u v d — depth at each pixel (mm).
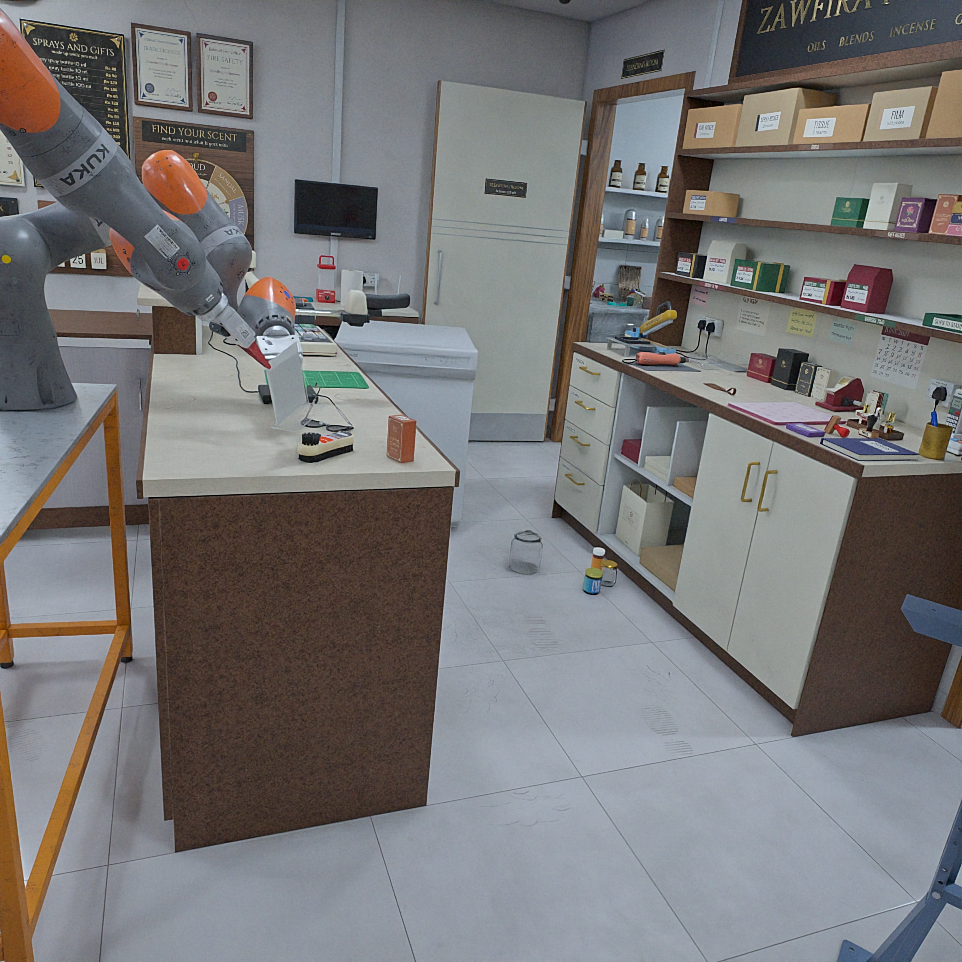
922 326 2440
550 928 1740
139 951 1598
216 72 4135
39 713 2253
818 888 1918
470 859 1901
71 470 3203
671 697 2627
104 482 3264
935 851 2072
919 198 2513
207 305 1486
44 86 1153
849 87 2928
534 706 2508
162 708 1703
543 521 3994
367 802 1984
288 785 1884
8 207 4024
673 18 3961
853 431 2558
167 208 1947
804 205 3155
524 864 1902
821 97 2941
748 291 3173
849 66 2668
